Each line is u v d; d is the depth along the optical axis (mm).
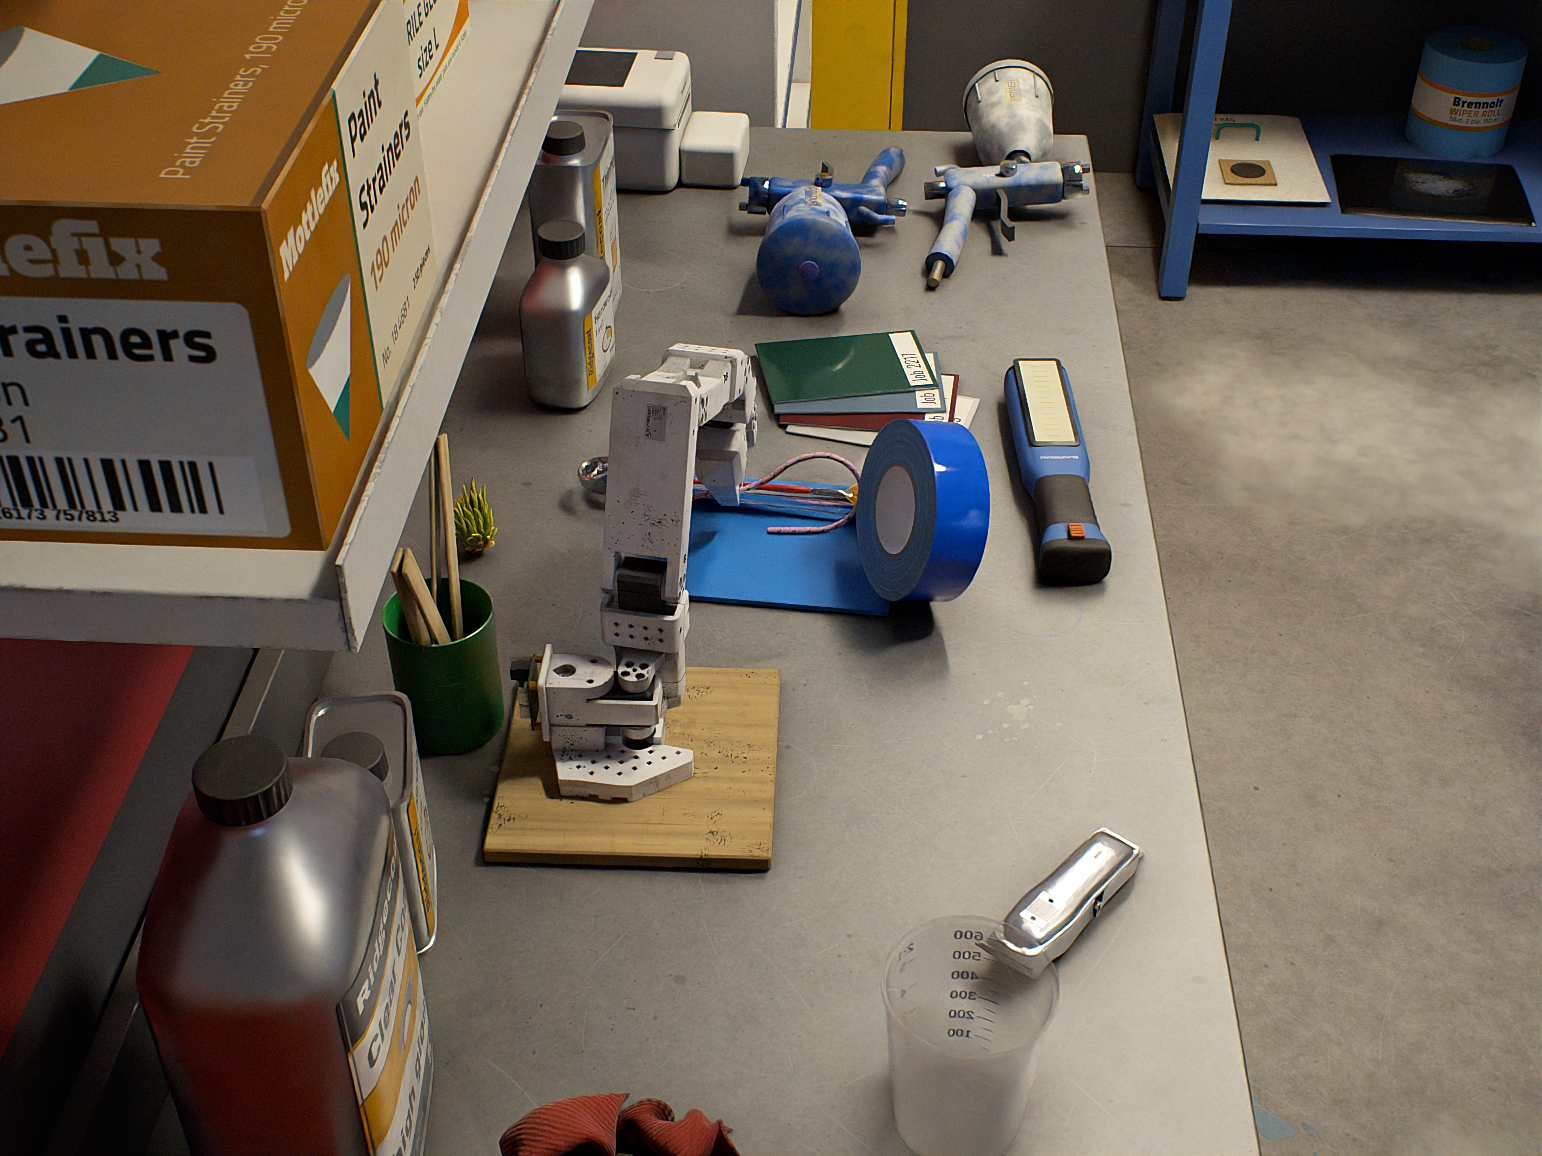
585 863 1197
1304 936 2347
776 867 1198
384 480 657
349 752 1066
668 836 1202
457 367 768
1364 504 3079
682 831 1205
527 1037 1092
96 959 1021
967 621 1394
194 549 639
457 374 768
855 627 1389
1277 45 3851
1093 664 1355
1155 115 3840
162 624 629
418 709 1258
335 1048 865
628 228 1890
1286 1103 2149
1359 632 2818
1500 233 3477
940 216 1910
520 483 1536
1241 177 3568
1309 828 2495
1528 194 3593
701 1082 1066
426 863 1128
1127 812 1236
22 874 925
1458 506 3074
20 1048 930
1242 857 2454
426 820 1158
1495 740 2630
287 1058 856
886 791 1252
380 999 904
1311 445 3216
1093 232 1881
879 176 1906
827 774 1265
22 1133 936
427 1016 1051
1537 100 3889
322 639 629
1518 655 2776
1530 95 3883
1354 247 3781
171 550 639
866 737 1294
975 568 1343
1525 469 3158
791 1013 1105
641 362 1686
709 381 1242
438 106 926
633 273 1816
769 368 1655
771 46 2064
